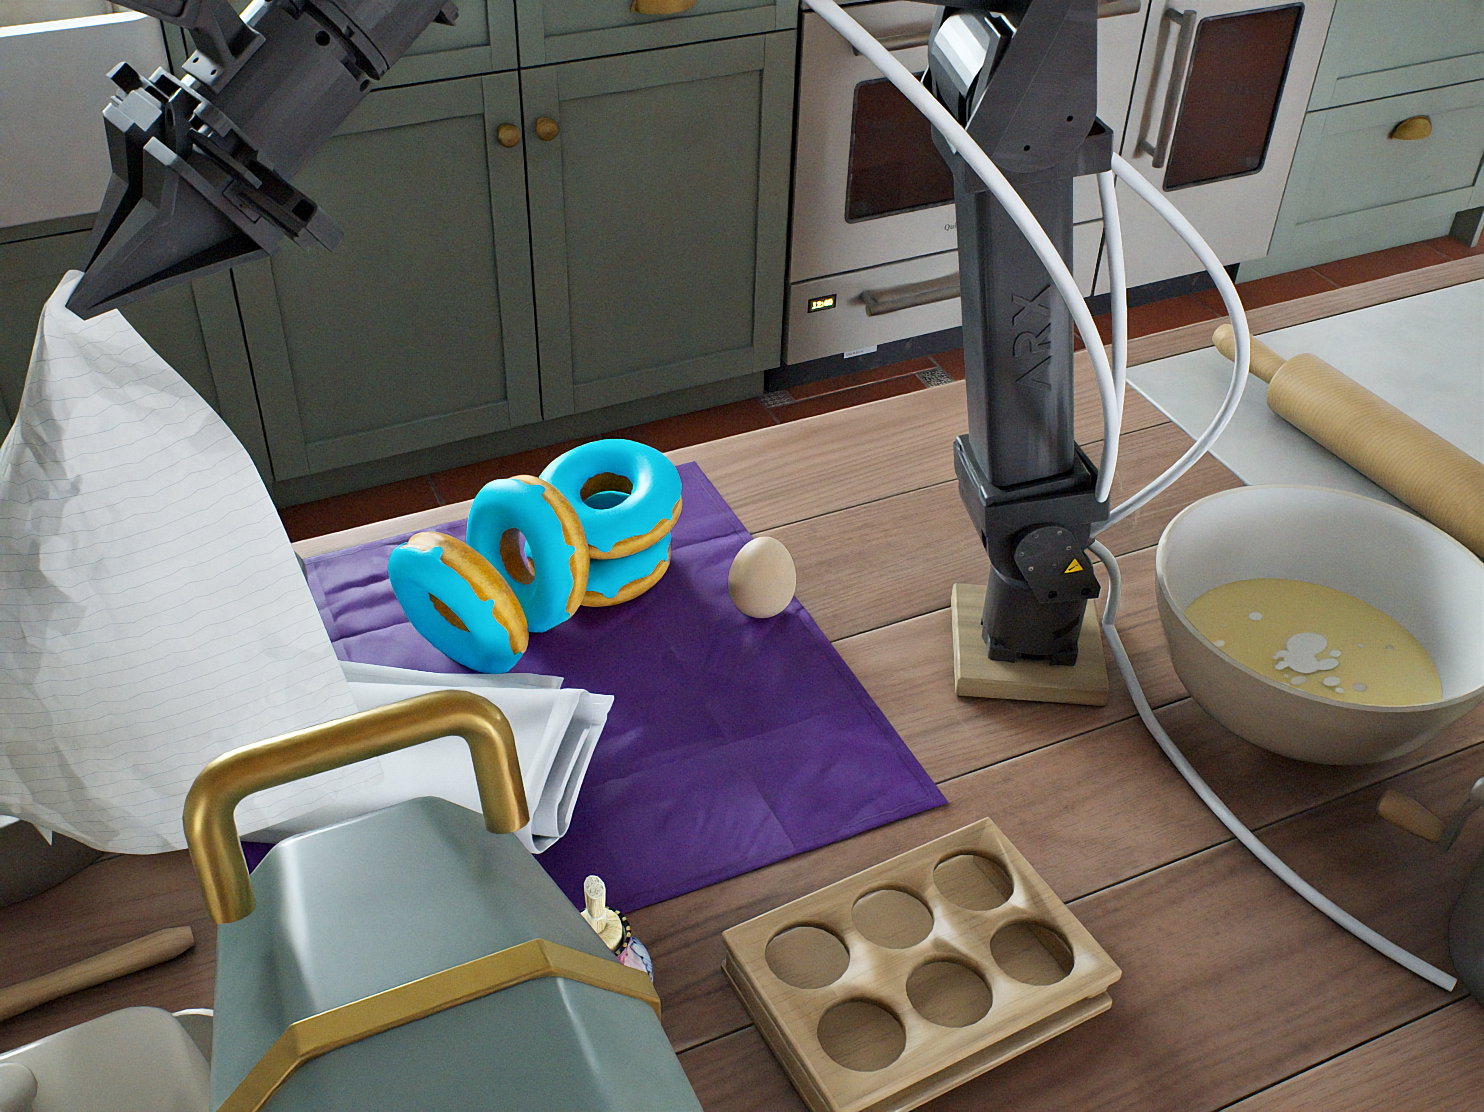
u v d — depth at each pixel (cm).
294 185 216.9
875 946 75.4
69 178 199.2
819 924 76.8
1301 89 286.6
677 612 98.8
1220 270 75.1
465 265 235.9
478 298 240.3
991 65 66.8
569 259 243.1
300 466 243.9
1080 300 66.8
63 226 205.9
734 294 260.9
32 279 209.2
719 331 264.3
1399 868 84.0
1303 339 127.4
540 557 92.2
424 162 223.1
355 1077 33.7
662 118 235.2
